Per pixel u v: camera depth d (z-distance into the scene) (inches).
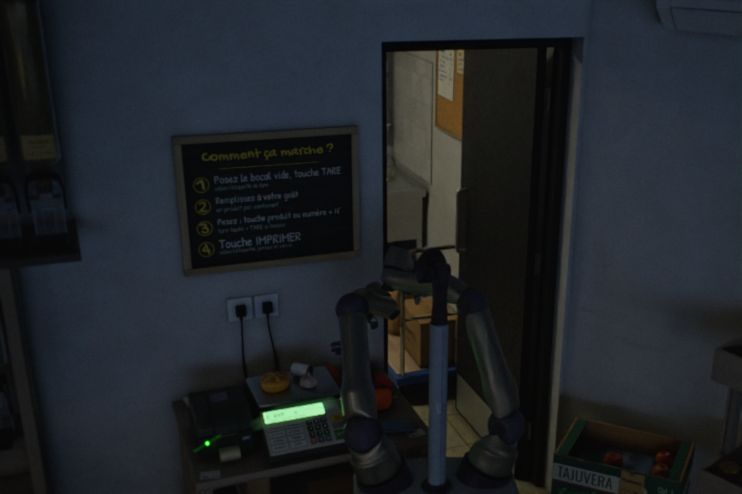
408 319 185.71
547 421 161.58
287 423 116.54
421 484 108.44
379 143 127.68
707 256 136.16
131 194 116.74
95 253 117.51
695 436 146.43
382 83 128.32
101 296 119.72
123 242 118.44
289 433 115.58
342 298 109.79
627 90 134.48
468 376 182.24
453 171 200.38
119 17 109.09
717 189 132.29
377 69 123.88
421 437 121.33
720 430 143.89
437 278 97.81
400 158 229.69
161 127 115.36
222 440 114.25
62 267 116.49
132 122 113.78
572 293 149.67
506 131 153.02
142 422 128.08
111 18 108.79
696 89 129.39
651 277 141.75
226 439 114.43
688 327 141.22
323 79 121.43
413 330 194.05
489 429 108.27
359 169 127.84
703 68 128.00
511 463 108.72
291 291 130.16
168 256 121.40
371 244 132.58
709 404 143.46
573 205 144.16
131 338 123.27
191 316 125.55
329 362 136.57
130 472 129.98
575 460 133.57
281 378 120.87
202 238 122.04
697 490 128.14
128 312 121.88
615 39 133.03
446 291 98.91
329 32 119.59
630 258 142.54
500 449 107.60
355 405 105.32
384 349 143.46
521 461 167.15
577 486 134.95
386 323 141.98
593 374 152.42
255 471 112.86
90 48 109.01
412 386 200.21
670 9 120.33
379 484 106.79
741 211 131.53
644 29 130.47
